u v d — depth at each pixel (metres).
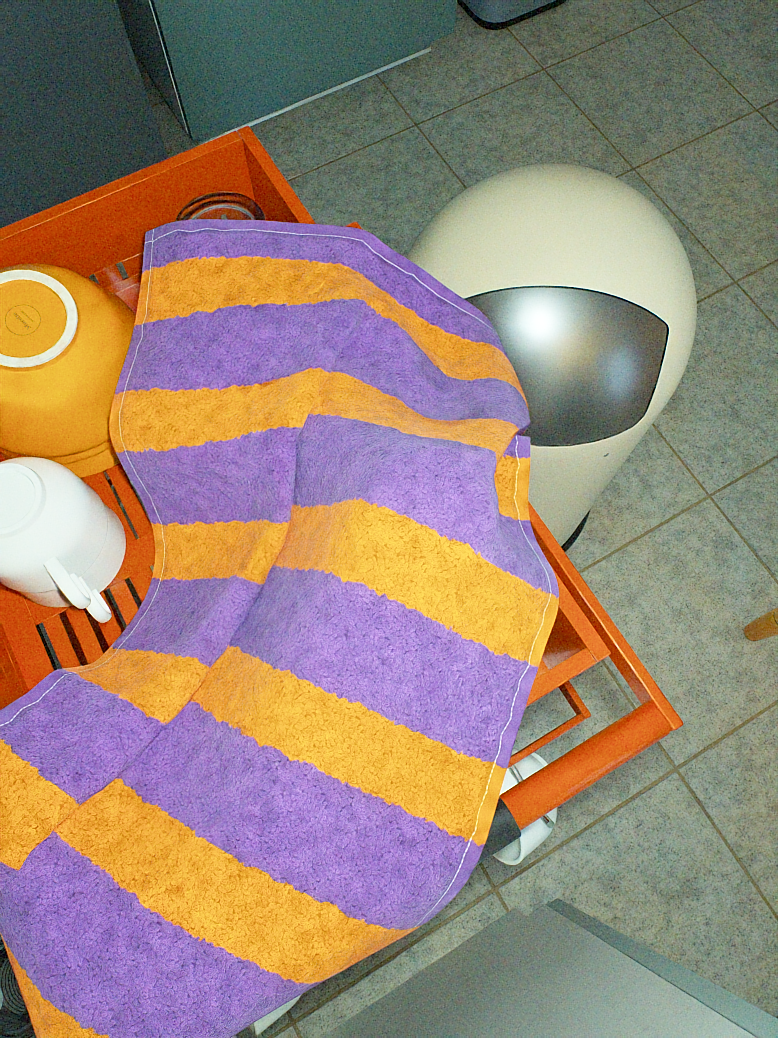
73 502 0.480
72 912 0.386
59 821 0.399
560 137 1.603
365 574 0.389
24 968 0.380
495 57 1.686
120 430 0.492
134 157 1.371
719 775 1.151
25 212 1.350
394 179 1.561
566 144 1.596
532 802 0.421
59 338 0.488
